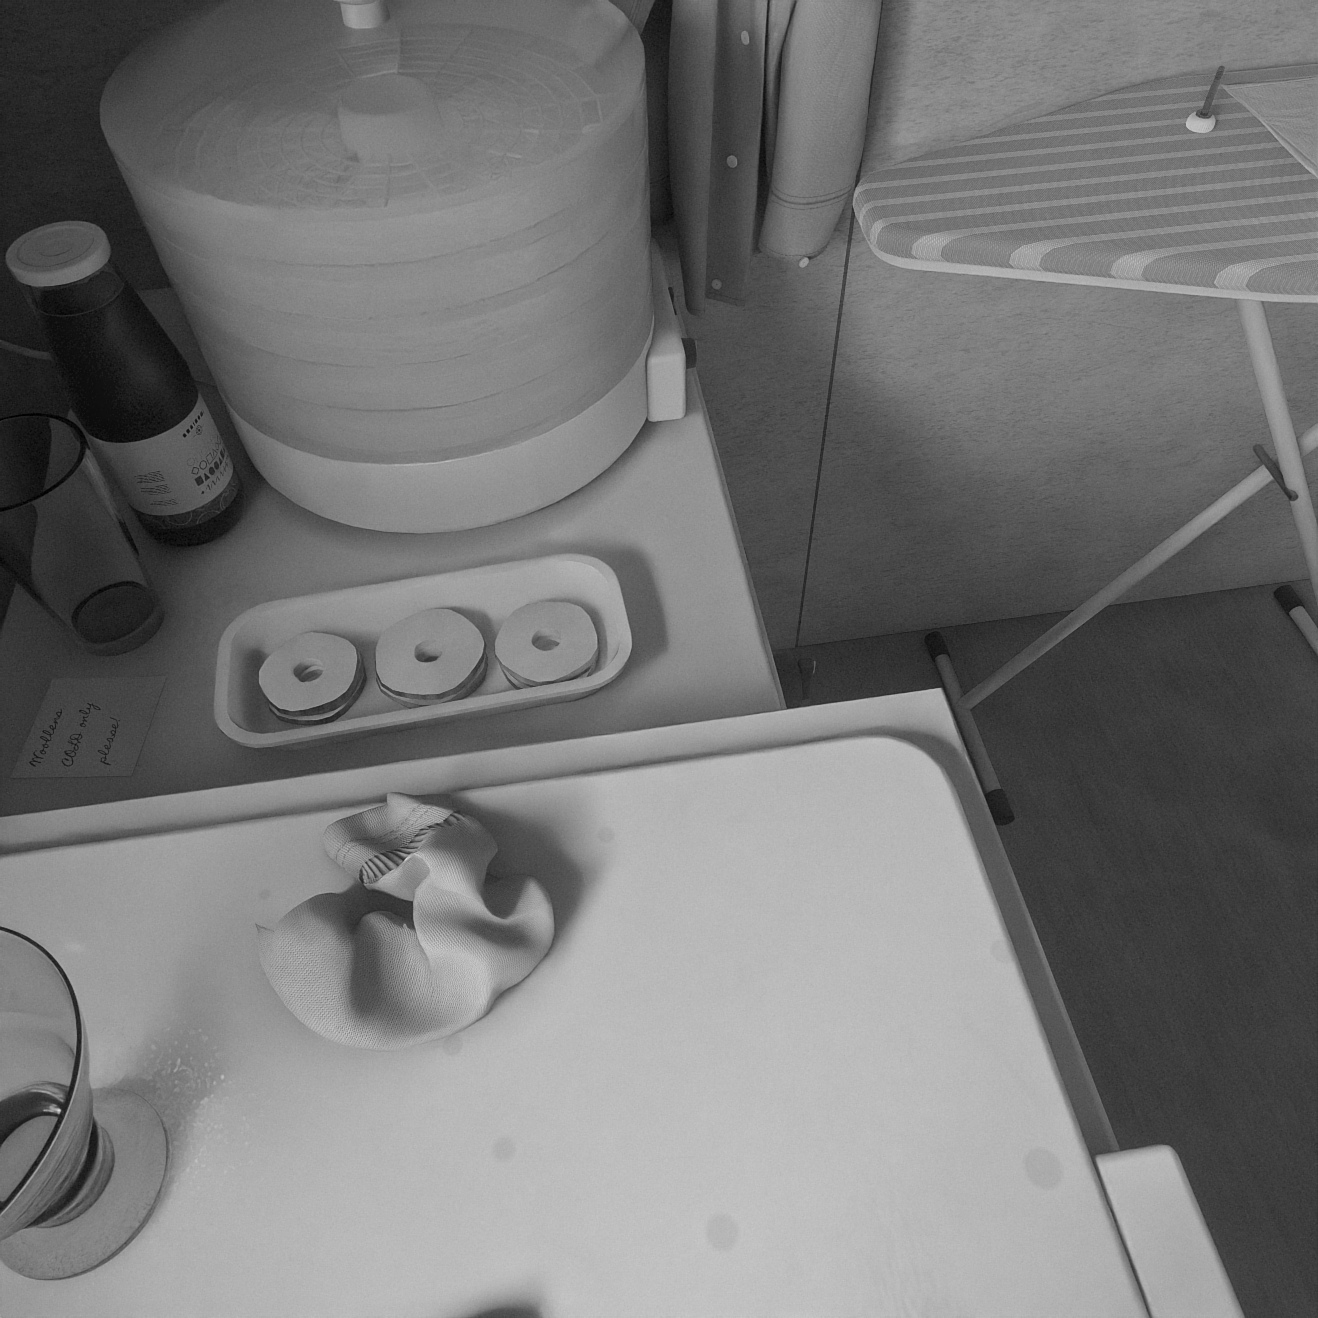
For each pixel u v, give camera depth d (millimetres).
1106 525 1565
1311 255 811
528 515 770
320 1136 385
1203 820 1488
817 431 1332
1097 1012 1327
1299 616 1681
